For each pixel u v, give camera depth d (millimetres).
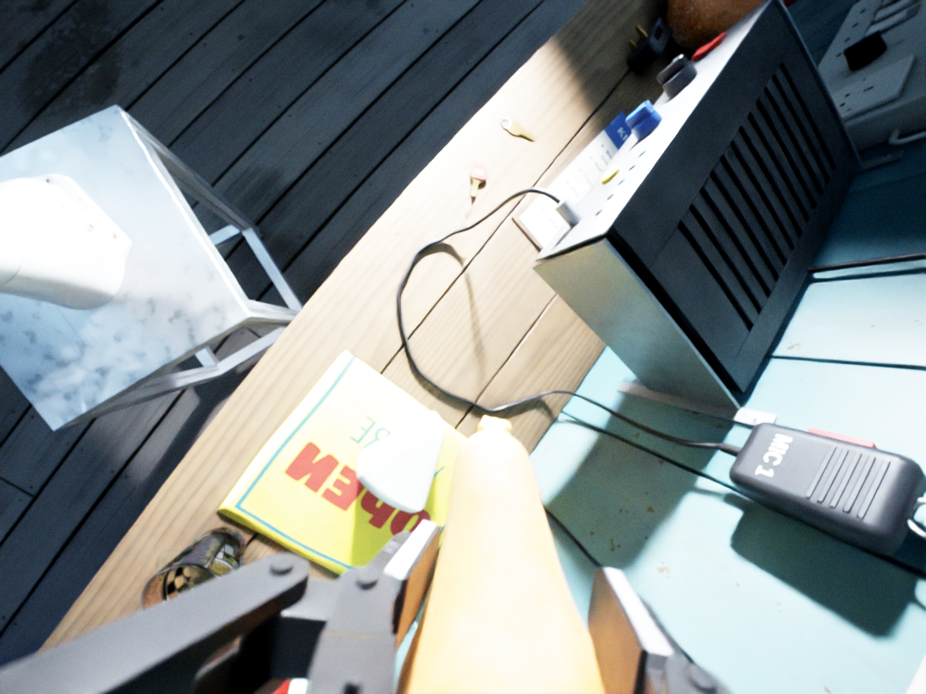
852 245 283
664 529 270
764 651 173
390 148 1200
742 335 270
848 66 370
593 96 474
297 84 1087
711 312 256
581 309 329
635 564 270
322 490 407
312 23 1079
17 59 844
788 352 276
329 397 400
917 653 129
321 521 409
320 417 398
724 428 283
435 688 70
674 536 259
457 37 1232
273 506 390
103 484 1017
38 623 979
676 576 238
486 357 458
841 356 237
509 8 1281
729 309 262
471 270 442
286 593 56
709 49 296
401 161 1216
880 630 143
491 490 99
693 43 469
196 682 50
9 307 421
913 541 152
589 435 423
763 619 183
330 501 411
